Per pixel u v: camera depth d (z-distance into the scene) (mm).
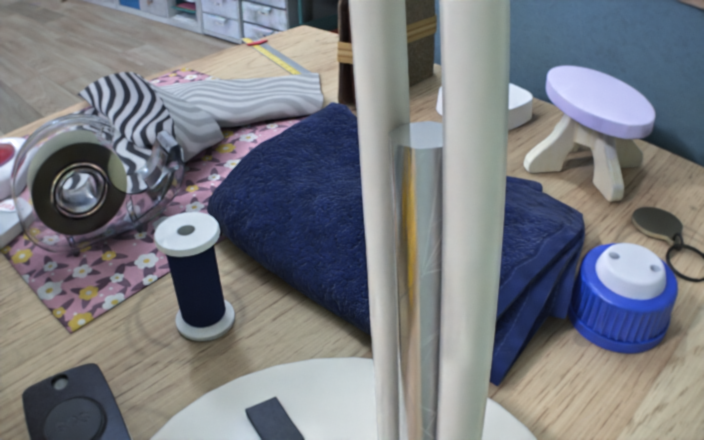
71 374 240
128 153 417
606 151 354
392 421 104
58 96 2494
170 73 547
